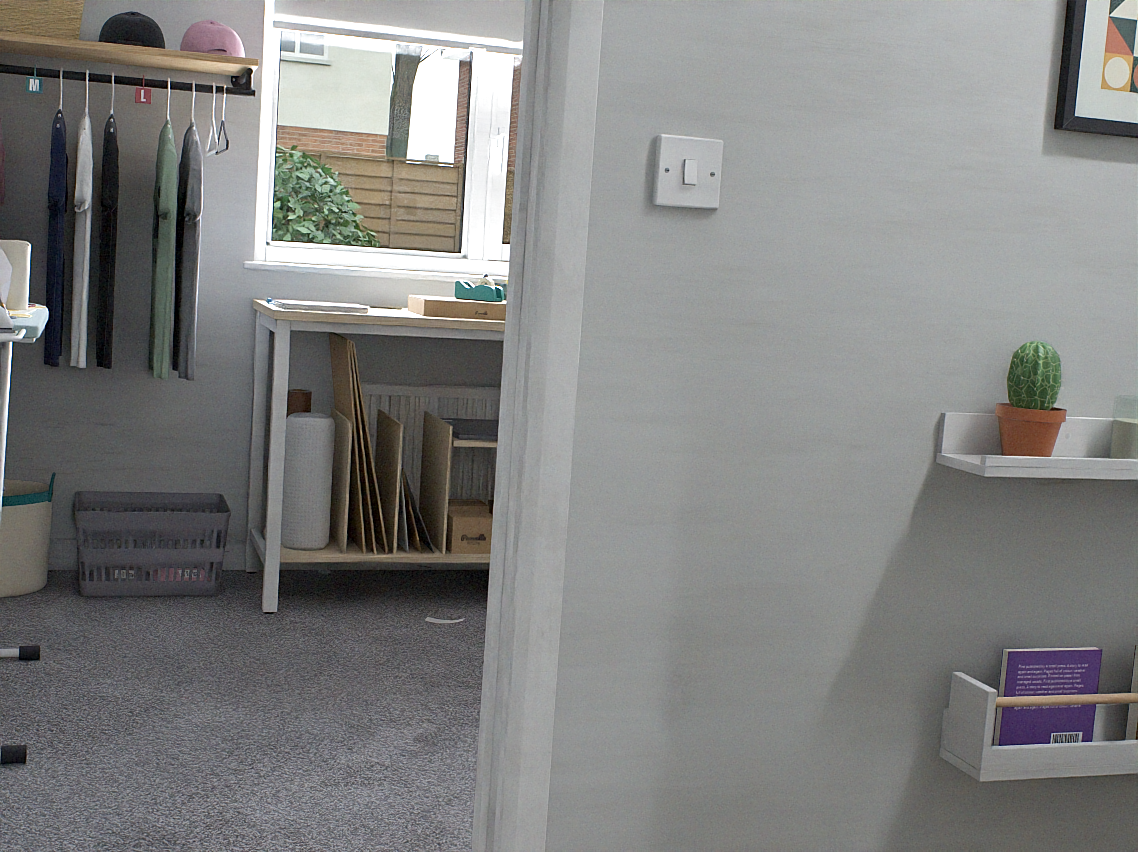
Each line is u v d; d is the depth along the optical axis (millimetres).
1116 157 2008
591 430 1827
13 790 2825
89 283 4563
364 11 4770
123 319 4607
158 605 4280
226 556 4785
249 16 4606
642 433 1848
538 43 1777
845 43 1864
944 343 1963
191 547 4747
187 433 4711
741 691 1937
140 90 4248
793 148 1861
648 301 1828
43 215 4497
